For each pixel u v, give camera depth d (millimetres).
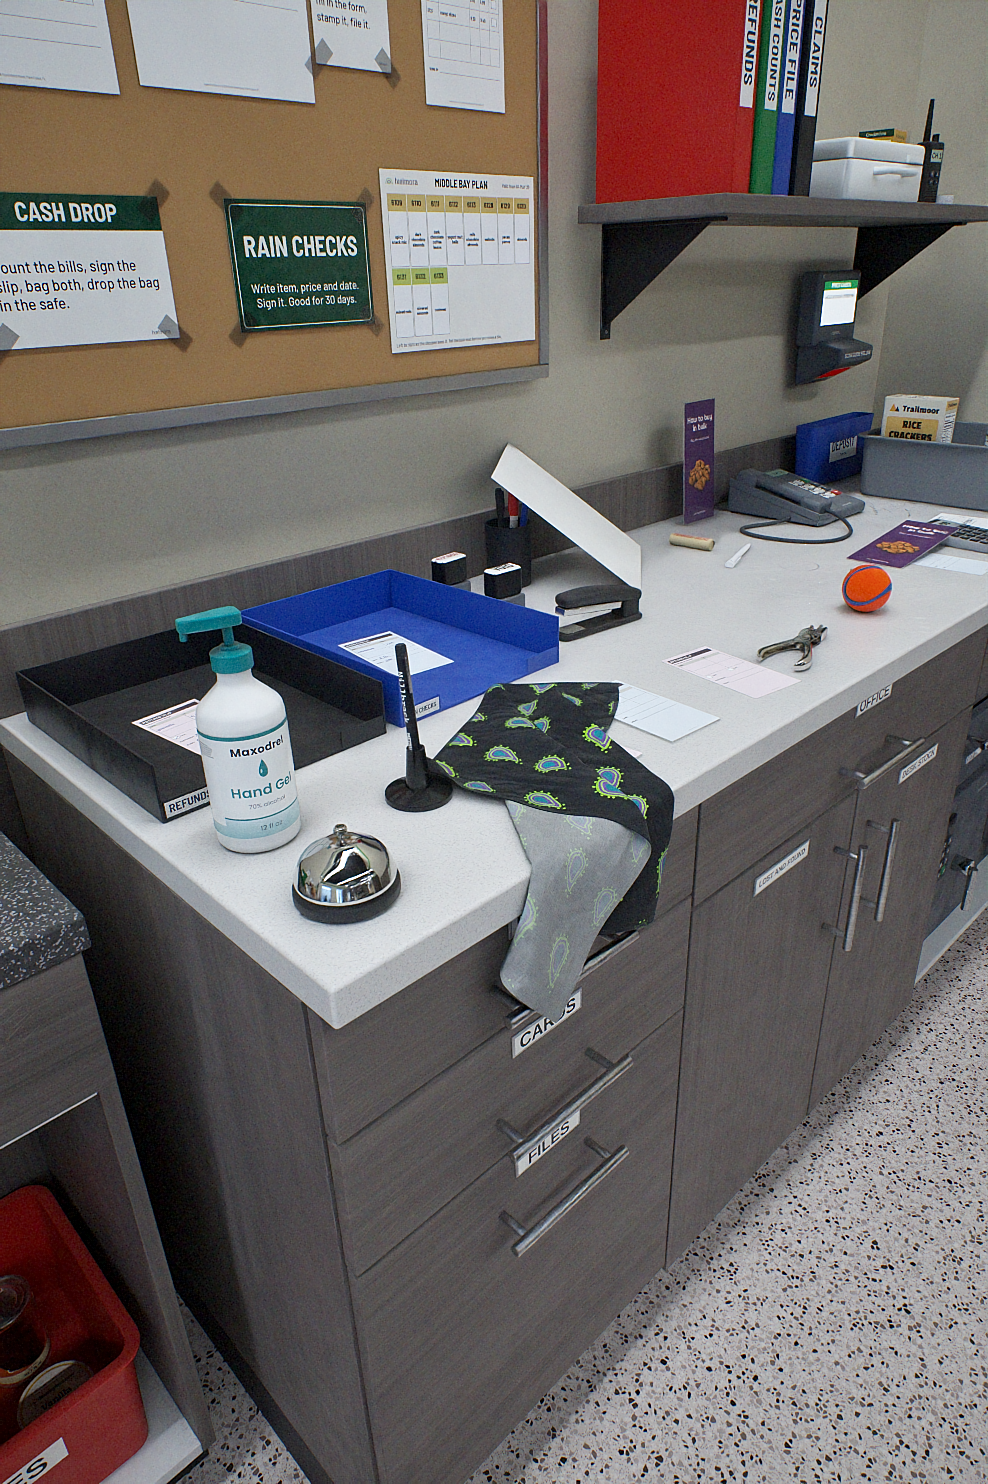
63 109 943
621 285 1534
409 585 1339
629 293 1529
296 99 1099
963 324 2154
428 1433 988
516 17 1272
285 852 808
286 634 1128
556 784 885
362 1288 828
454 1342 969
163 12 977
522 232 1385
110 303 1025
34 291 972
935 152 1849
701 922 1073
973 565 1502
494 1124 897
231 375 1146
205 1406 1116
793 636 1240
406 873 775
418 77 1199
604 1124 1056
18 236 947
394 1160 804
